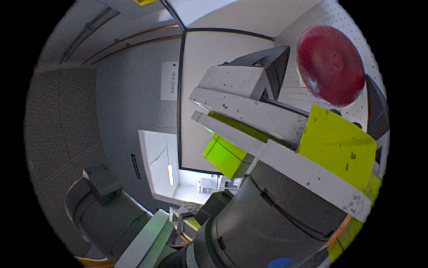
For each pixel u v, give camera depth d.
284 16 0.237
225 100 0.055
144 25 0.582
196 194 6.172
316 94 0.061
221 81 0.063
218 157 0.075
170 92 0.975
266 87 0.056
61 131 0.620
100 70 1.105
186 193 6.164
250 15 0.324
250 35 0.510
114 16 0.293
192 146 0.803
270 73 0.054
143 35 0.756
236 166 0.065
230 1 0.248
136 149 1.407
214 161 0.076
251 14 0.313
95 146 1.354
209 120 0.058
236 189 3.823
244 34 0.514
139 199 1.827
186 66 0.630
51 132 0.418
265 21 0.337
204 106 0.068
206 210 0.052
